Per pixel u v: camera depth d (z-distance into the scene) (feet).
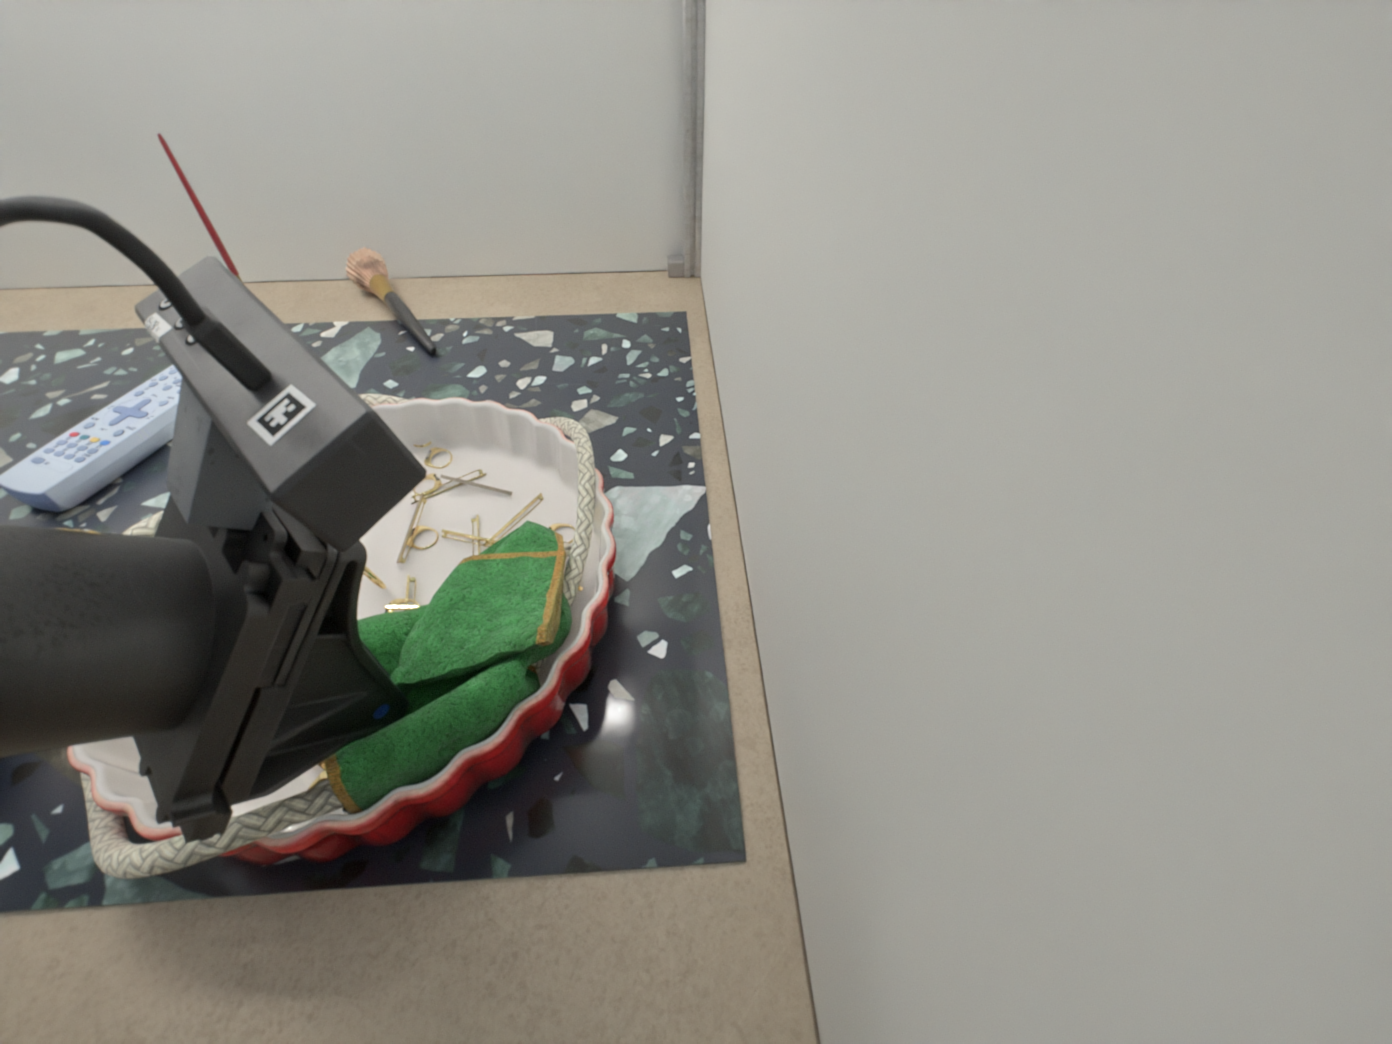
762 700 1.031
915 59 0.369
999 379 0.291
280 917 0.813
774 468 0.881
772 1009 0.745
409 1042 0.724
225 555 0.564
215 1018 0.740
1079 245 0.233
